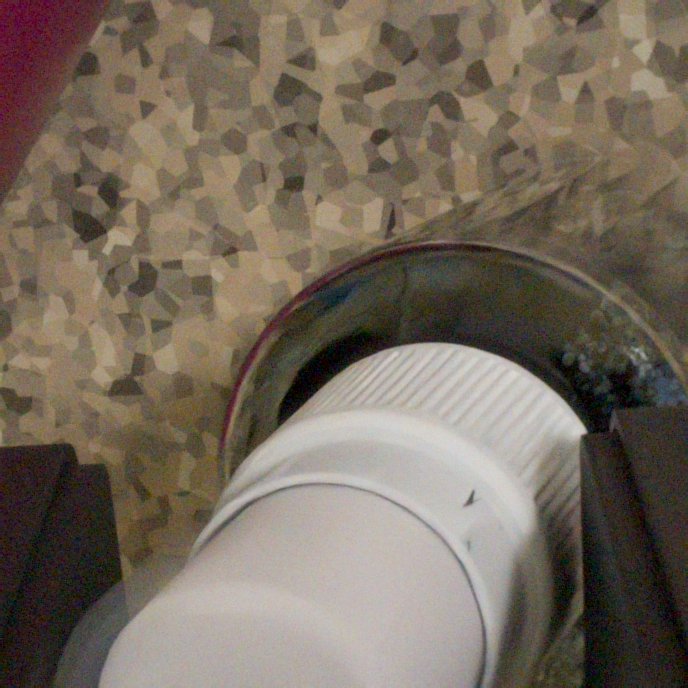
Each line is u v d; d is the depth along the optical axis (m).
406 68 0.197
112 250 0.213
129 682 0.090
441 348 0.123
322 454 0.106
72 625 0.098
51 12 0.162
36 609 0.093
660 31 0.187
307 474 0.101
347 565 0.092
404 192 0.200
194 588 0.088
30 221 0.216
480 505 0.105
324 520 0.096
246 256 0.207
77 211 0.213
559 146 0.193
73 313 0.216
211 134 0.206
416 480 0.102
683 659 0.082
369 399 0.111
